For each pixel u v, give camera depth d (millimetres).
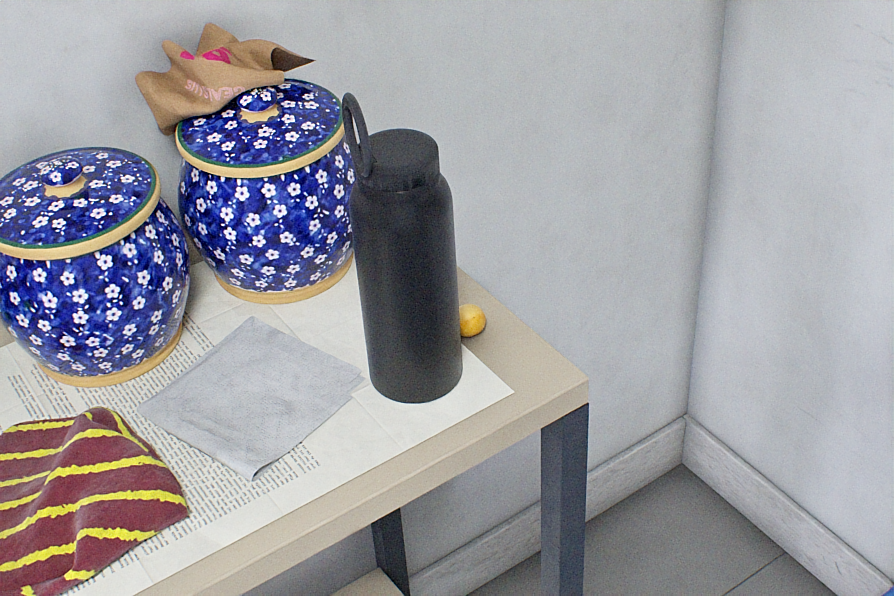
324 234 1030
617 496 1908
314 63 1176
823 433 1664
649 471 1928
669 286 1724
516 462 1717
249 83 1005
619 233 1594
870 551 1677
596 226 1558
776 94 1483
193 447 942
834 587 1760
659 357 1801
